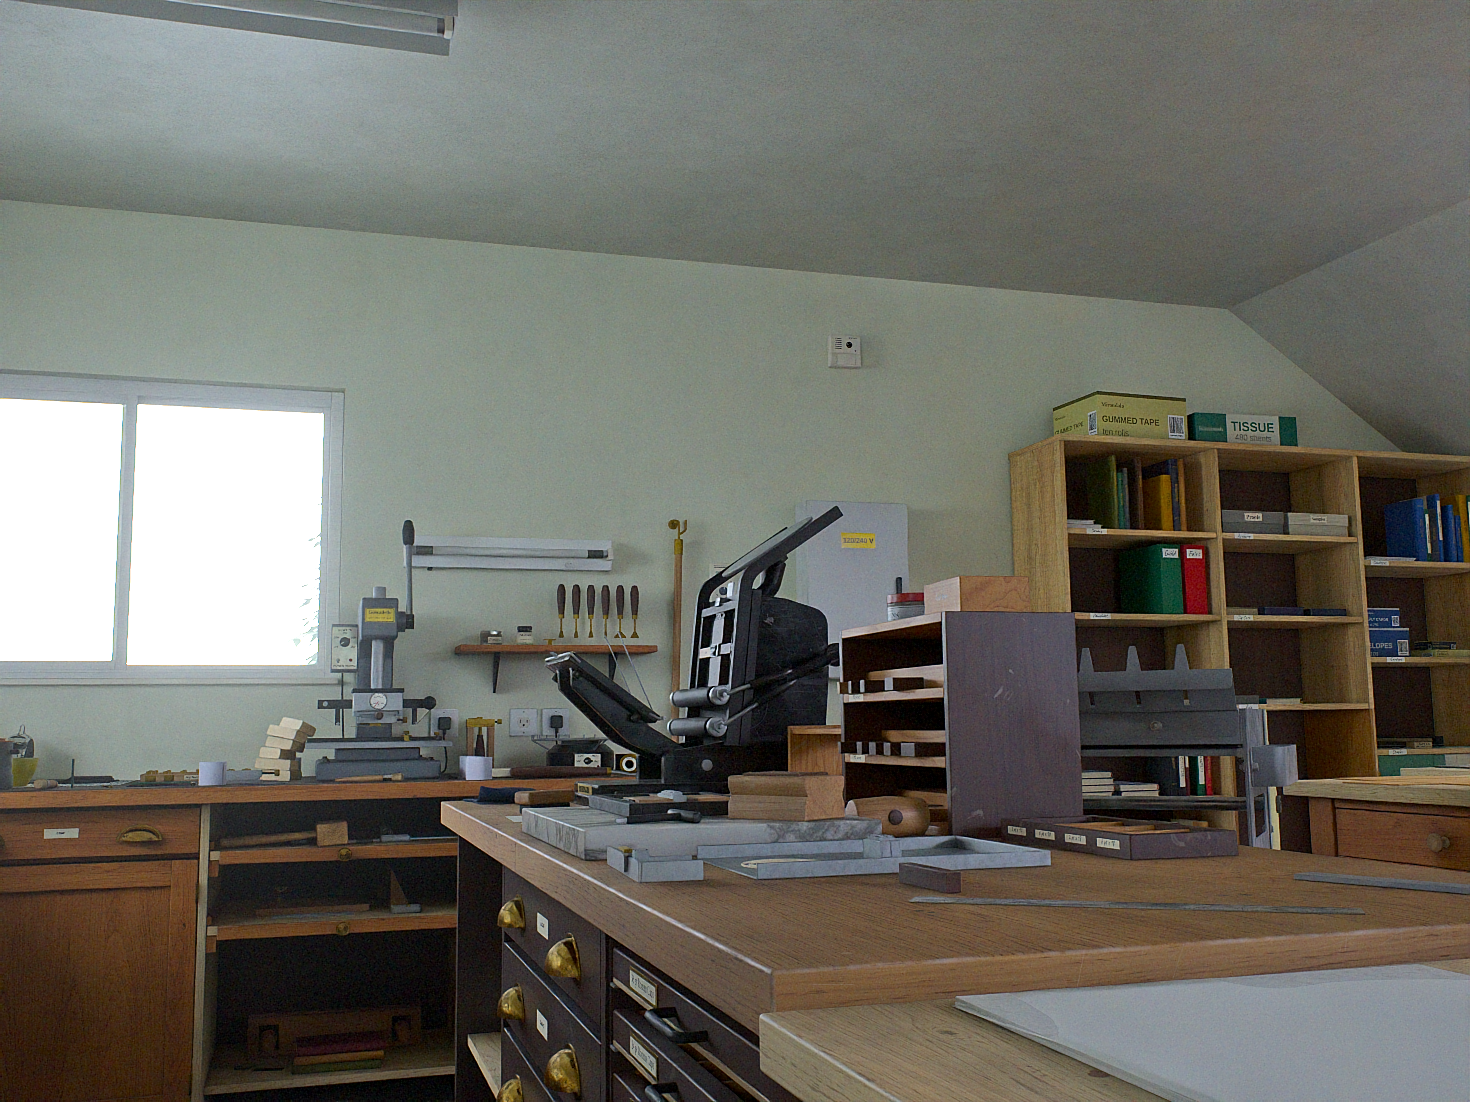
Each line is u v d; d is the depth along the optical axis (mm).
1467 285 4485
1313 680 5089
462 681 4257
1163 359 5157
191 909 3389
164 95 3390
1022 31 3131
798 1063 678
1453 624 5226
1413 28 3141
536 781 3631
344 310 4288
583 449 4459
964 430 4875
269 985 3981
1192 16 3074
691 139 3684
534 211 4183
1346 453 4908
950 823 1583
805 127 3619
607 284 4551
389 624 3890
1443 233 4352
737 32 3119
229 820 4004
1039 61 3274
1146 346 5142
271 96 3403
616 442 4494
